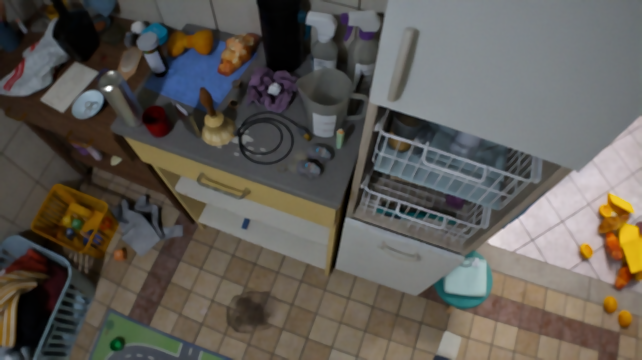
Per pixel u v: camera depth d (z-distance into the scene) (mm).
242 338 1466
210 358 1423
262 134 898
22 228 1450
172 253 1615
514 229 1683
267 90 942
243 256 1617
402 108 562
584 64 377
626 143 1914
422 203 1050
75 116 944
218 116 848
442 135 832
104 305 1503
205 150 877
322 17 805
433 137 829
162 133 876
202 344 1450
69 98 993
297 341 1466
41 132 1365
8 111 1100
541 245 1648
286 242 1528
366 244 1141
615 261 1608
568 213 1720
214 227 1551
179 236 1650
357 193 906
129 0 1070
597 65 370
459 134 768
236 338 1466
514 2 352
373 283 1573
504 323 1497
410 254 1086
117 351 1417
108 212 1546
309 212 948
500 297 1546
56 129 1107
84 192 1738
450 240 1002
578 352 1429
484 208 873
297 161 866
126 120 867
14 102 1041
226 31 1063
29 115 1095
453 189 774
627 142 1918
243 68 989
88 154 1584
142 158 1058
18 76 1027
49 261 1516
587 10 324
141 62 1055
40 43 1038
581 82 398
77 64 1052
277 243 1526
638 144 1914
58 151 1491
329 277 1584
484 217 856
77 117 943
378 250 1151
